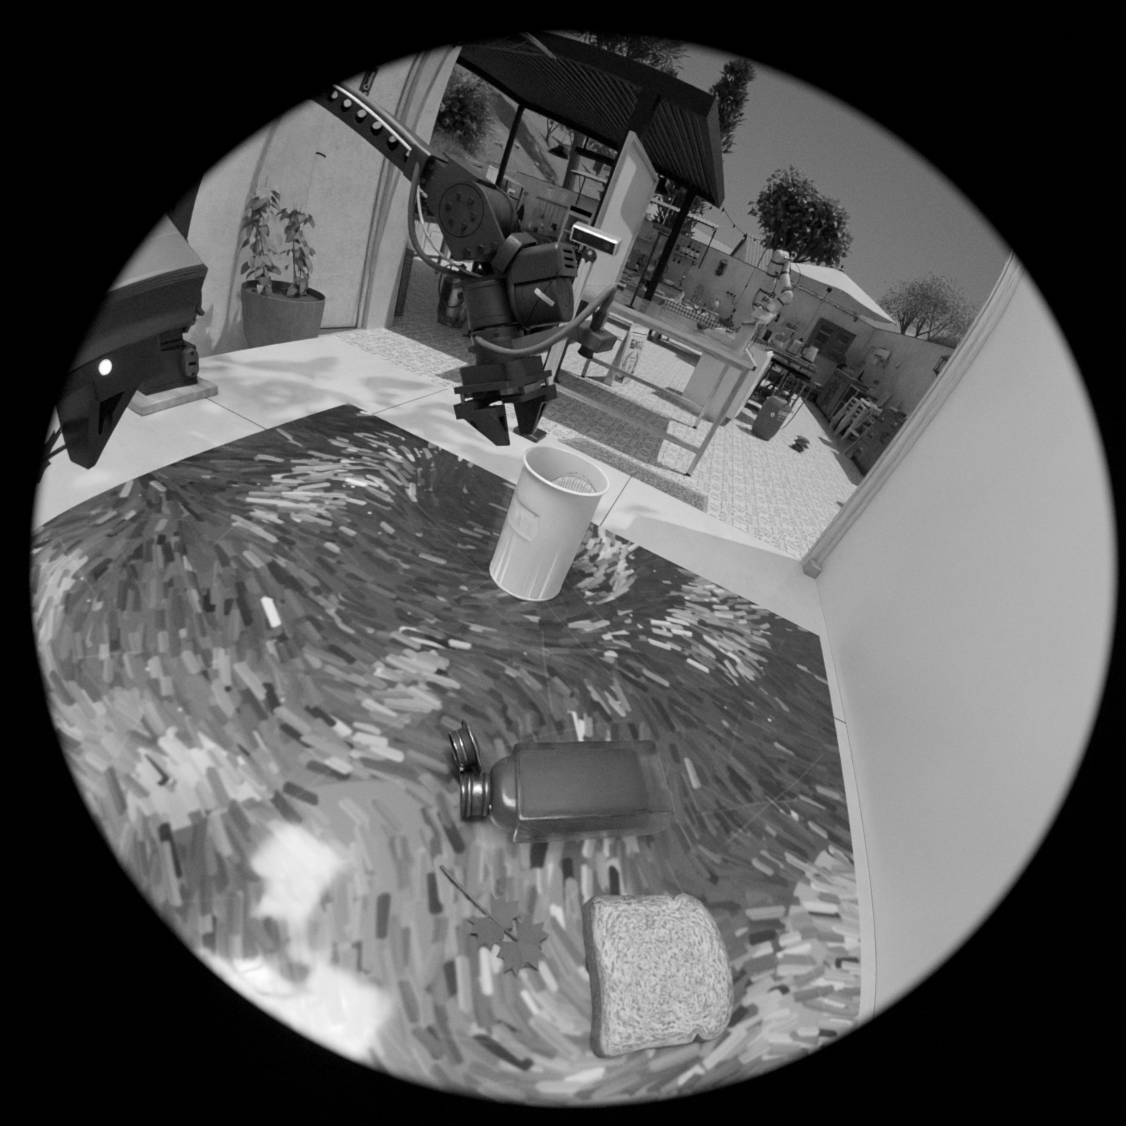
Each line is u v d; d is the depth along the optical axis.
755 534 3.100
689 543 0.915
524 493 0.542
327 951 0.274
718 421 3.249
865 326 9.571
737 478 3.893
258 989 0.236
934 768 0.458
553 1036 0.278
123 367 0.142
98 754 0.298
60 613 0.362
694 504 3.138
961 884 0.348
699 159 4.353
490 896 0.340
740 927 0.380
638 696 0.555
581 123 5.674
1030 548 0.459
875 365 8.681
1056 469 0.456
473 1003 0.280
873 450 5.931
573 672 0.549
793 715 0.625
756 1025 0.315
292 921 0.280
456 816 0.379
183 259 0.070
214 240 2.046
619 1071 0.268
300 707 0.401
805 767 0.557
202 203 1.837
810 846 0.469
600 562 0.749
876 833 0.488
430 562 0.609
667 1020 0.291
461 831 0.371
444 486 0.761
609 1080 0.261
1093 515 0.378
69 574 0.395
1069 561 0.396
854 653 0.720
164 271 0.067
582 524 0.561
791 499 3.992
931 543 0.652
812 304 9.682
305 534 0.567
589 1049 0.276
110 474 0.518
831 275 6.980
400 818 0.362
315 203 2.669
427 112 2.845
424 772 0.398
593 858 0.390
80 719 0.309
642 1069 0.272
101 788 0.282
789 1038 0.309
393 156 0.415
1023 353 0.586
